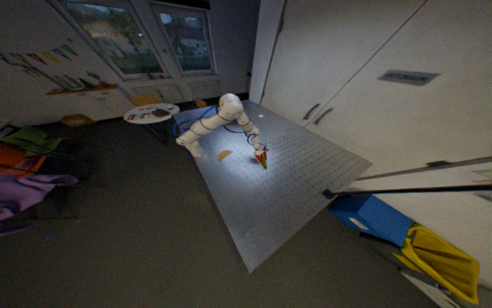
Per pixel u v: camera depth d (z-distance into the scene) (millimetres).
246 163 808
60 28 1563
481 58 452
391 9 544
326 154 900
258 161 825
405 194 903
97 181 1442
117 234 1052
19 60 1611
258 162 818
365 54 680
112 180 1458
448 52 495
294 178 726
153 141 2057
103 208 1212
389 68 639
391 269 933
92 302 775
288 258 964
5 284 821
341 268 929
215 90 3426
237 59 3082
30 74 1618
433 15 480
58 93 1818
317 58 878
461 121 554
